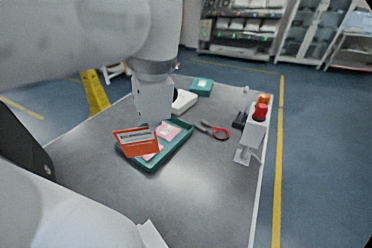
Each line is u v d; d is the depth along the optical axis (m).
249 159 0.633
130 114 0.892
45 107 2.509
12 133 0.426
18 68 0.067
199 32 4.855
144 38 0.134
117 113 0.900
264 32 3.841
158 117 0.272
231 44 4.545
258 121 0.464
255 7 3.651
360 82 3.242
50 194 0.222
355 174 1.544
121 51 0.118
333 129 2.077
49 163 0.577
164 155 0.609
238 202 0.505
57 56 0.078
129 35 0.113
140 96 0.230
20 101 2.656
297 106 2.524
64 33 0.075
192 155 0.658
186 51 5.195
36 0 0.061
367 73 3.638
